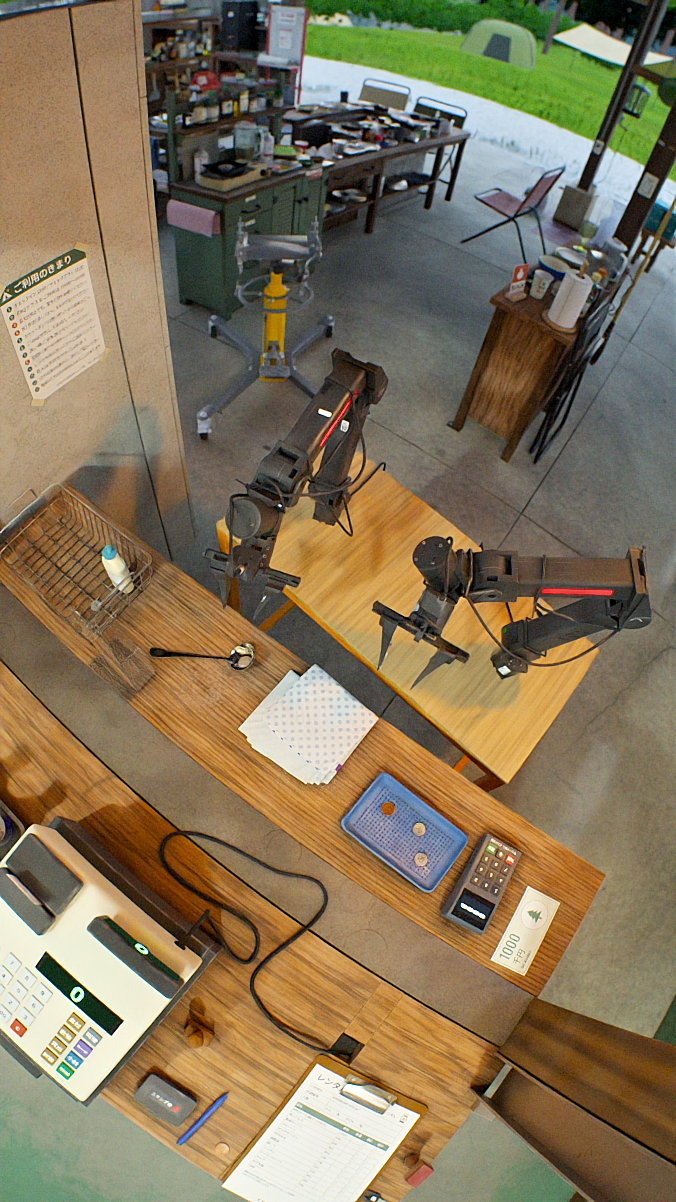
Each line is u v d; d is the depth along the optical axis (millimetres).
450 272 3346
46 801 867
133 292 1045
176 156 2016
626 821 1864
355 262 3255
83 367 1075
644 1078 446
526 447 2615
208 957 712
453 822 935
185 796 904
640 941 1665
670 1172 337
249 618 2050
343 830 911
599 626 847
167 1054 711
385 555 1220
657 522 2531
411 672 1110
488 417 2424
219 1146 646
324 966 810
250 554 852
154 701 968
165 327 1212
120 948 578
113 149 729
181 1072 700
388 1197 626
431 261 3390
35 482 1173
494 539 2334
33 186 665
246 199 2192
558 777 1916
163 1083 675
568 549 2367
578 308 1760
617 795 1905
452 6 16455
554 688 1129
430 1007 872
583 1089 517
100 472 1365
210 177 2046
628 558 792
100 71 580
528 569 814
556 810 1861
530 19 16811
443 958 830
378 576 1195
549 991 1575
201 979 777
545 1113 581
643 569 794
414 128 2983
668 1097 393
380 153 2826
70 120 618
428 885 877
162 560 1090
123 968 619
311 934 831
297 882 865
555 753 1954
